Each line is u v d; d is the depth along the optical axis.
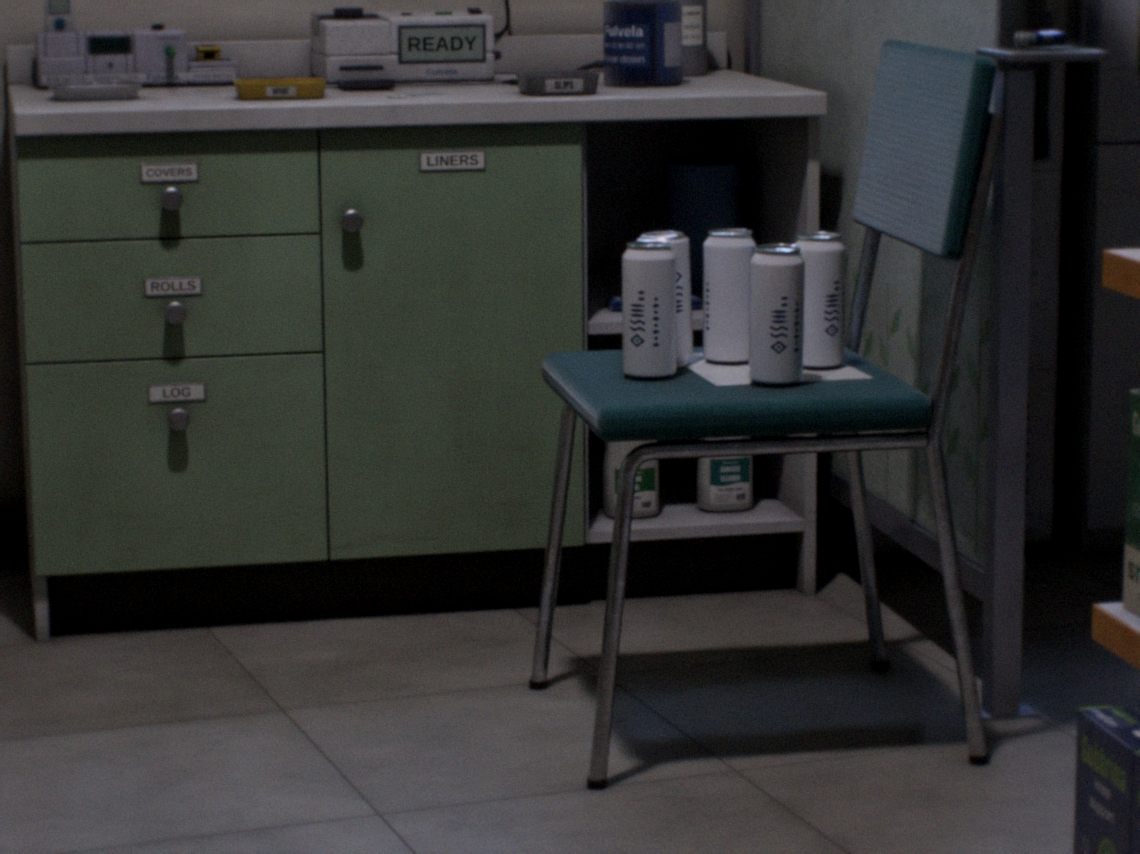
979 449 3.633
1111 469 4.439
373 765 3.424
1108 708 2.346
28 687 3.769
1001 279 3.483
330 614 4.125
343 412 4.007
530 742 3.512
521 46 4.504
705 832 3.173
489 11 4.519
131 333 3.923
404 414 4.027
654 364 3.419
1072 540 4.510
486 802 3.283
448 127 3.963
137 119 3.850
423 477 4.050
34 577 3.977
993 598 3.562
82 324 3.906
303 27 4.461
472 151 3.975
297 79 4.066
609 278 4.533
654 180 4.599
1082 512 4.464
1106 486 4.442
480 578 4.163
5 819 3.233
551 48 4.515
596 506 4.304
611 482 4.205
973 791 3.309
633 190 4.595
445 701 3.692
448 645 3.964
